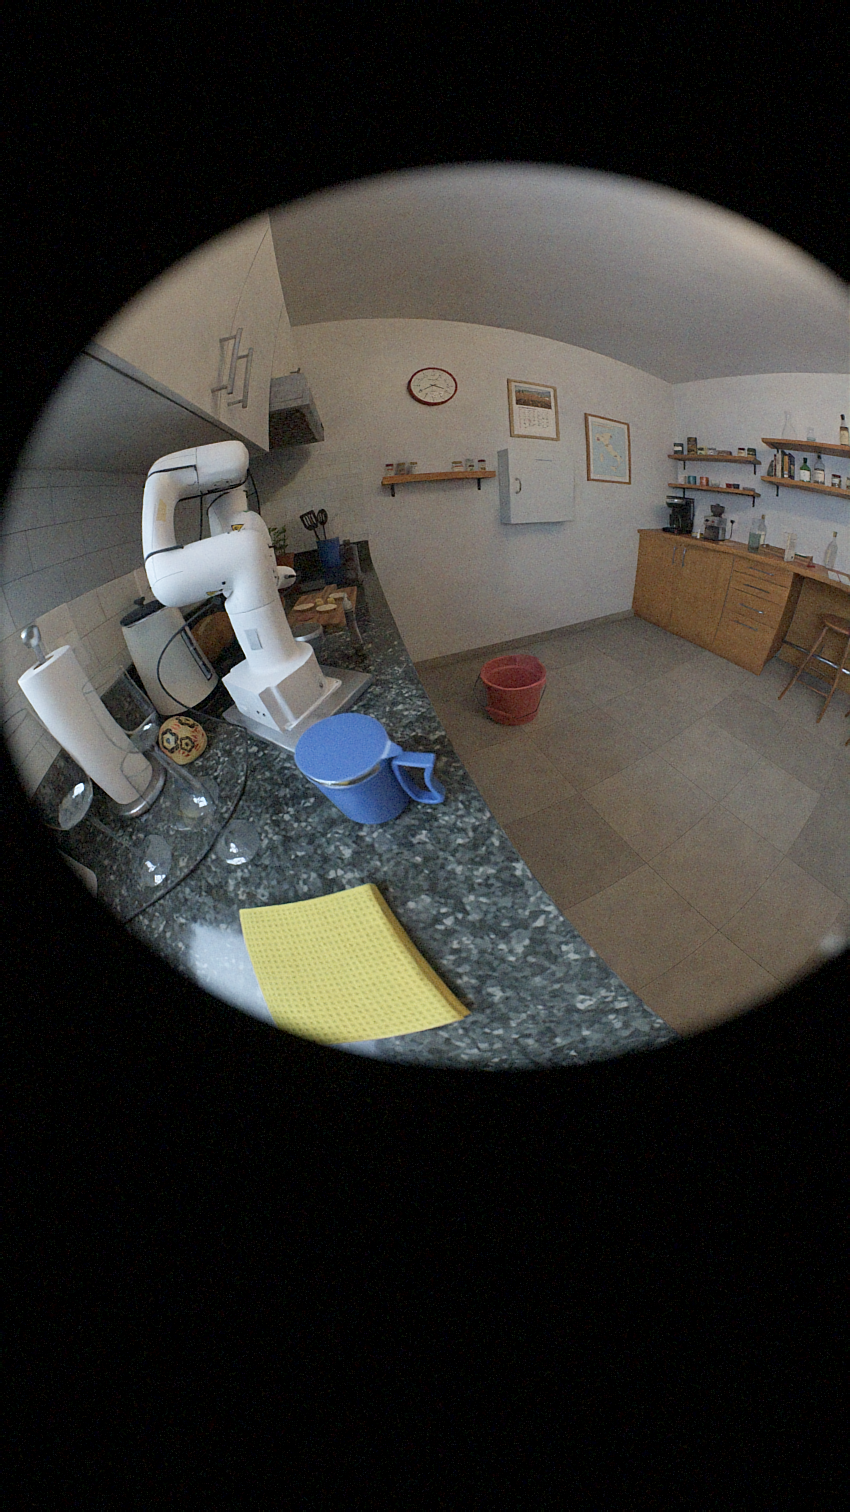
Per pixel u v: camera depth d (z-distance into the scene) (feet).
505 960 0.317
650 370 5.446
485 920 0.444
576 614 7.957
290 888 0.442
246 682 1.011
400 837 0.707
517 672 5.479
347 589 3.020
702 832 2.487
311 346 2.899
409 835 0.717
